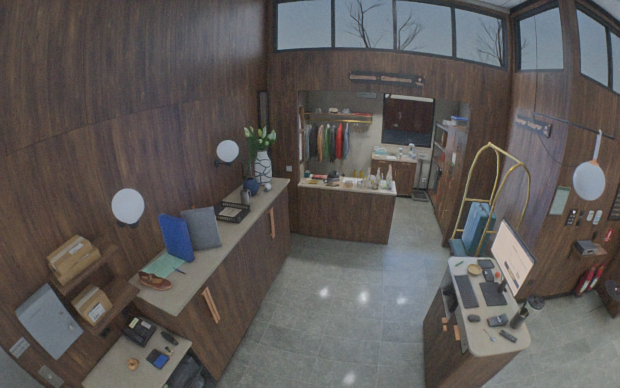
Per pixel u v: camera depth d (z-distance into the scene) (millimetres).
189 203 1992
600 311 1310
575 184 763
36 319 482
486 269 1660
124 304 995
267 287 2626
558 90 1442
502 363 999
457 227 3370
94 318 791
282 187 2837
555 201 1628
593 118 1201
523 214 2068
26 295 496
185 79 1732
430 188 5525
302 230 4009
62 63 681
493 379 1340
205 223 1648
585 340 1110
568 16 951
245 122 2855
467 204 3202
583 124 1277
